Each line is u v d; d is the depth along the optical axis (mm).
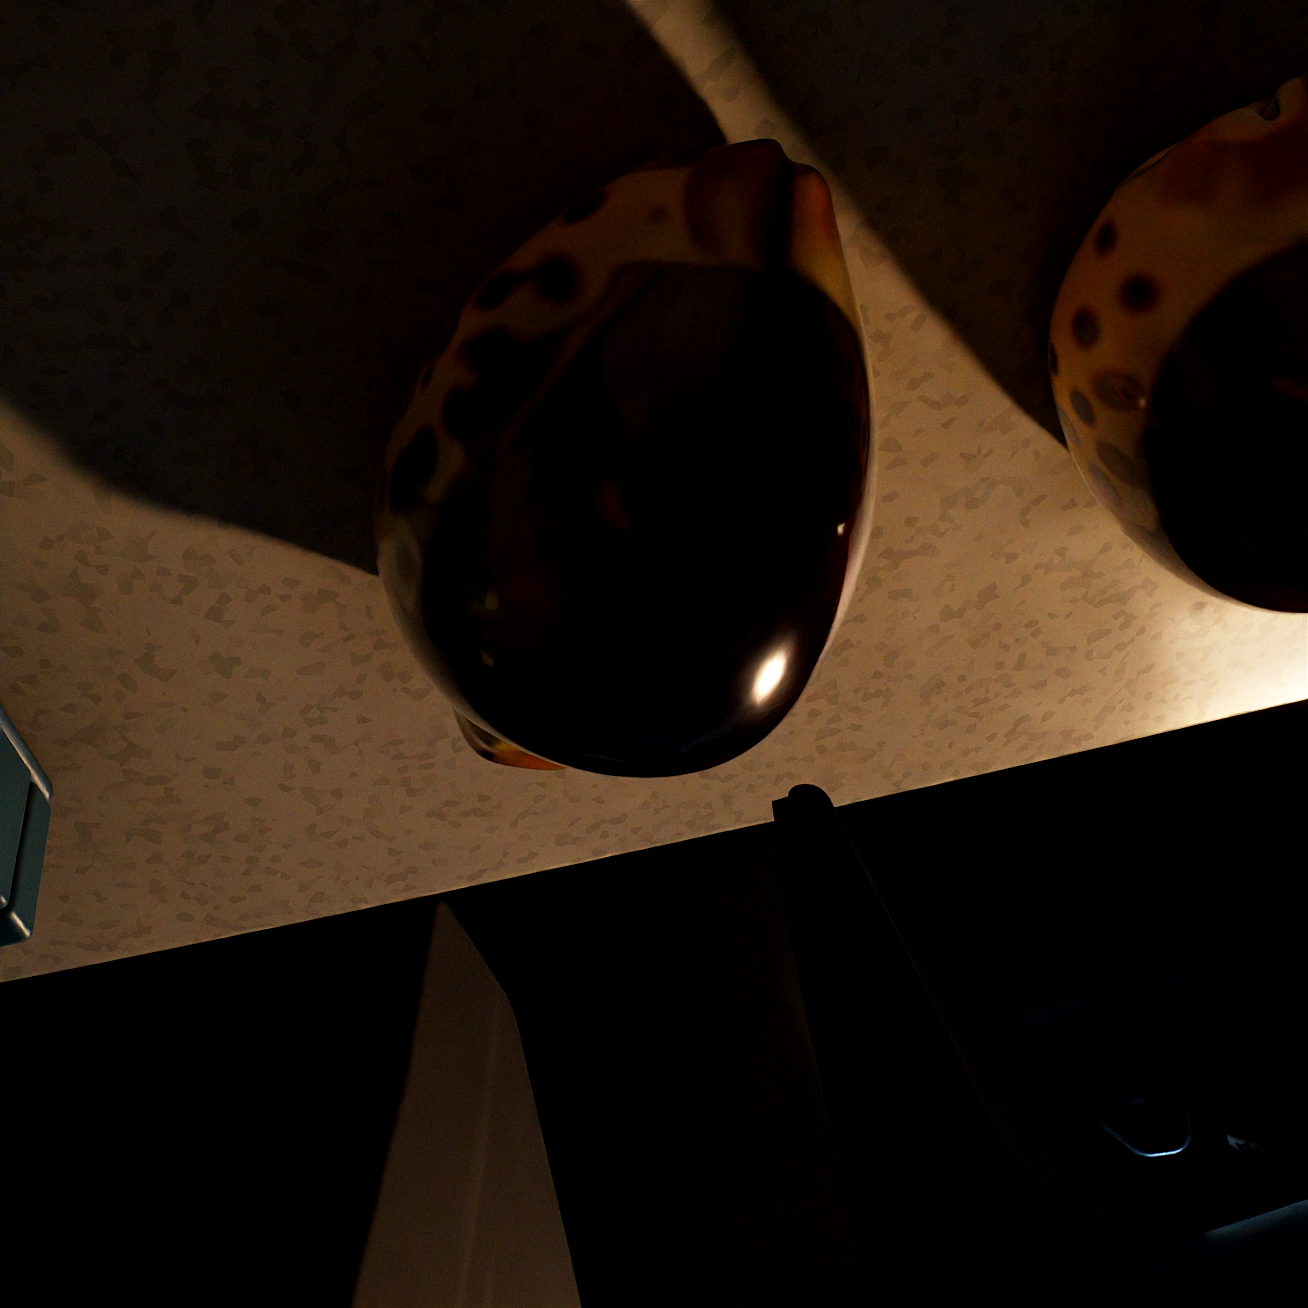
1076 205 140
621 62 119
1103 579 182
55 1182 1826
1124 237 129
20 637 147
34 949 185
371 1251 58
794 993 1223
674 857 1442
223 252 122
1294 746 1761
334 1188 61
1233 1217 1929
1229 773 1768
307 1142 64
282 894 189
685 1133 1281
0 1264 1827
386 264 127
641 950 1444
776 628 116
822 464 115
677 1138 1290
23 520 137
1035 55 127
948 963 1424
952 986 1386
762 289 112
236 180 118
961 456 161
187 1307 2205
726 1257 1175
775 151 112
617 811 192
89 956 189
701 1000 1324
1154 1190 2124
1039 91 129
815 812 71
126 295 123
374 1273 58
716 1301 1168
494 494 113
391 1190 62
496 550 114
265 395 134
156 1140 1802
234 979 1584
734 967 1294
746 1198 1177
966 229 139
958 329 148
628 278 111
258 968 1580
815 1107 1137
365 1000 72
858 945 62
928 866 1560
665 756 121
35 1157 1769
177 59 110
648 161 120
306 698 164
